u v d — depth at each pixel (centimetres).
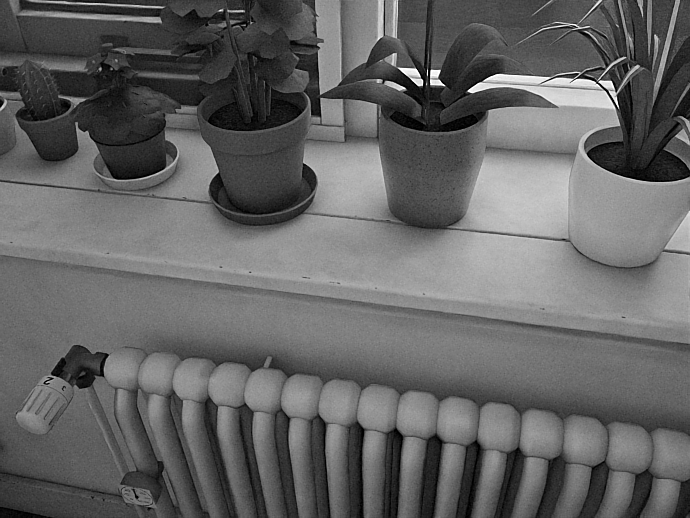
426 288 64.8
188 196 78.6
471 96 67.7
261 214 74.5
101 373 88.4
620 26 57.6
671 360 78.4
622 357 79.7
